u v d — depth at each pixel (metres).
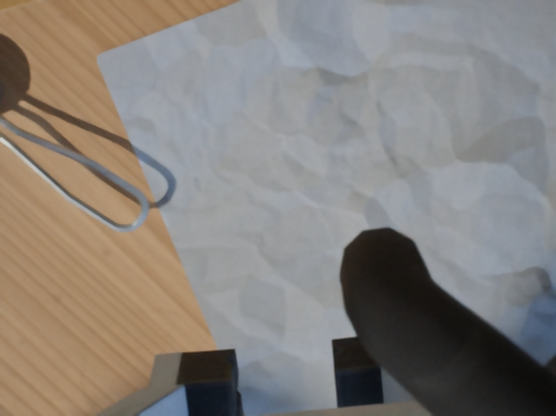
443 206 0.602
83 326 0.621
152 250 0.610
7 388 0.630
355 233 0.605
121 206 0.603
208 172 0.598
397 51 0.582
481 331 0.078
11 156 0.597
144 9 0.577
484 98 0.587
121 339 0.623
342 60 0.582
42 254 0.610
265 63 0.583
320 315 0.618
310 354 0.623
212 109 0.589
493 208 0.603
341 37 0.580
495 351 0.076
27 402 0.632
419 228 0.605
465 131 0.592
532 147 0.594
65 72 0.585
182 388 0.236
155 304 0.617
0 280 0.614
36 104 0.590
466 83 0.586
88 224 0.606
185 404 0.237
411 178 0.599
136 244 0.609
